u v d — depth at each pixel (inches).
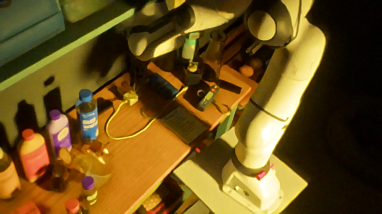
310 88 111.18
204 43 83.10
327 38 106.99
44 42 35.88
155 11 45.23
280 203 51.91
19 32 36.05
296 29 33.59
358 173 93.45
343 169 93.59
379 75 103.60
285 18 32.36
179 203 73.96
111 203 46.82
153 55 43.66
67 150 47.74
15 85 44.94
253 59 81.26
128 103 57.23
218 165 54.51
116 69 60.51
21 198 45.60
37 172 46.17
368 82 106.60
